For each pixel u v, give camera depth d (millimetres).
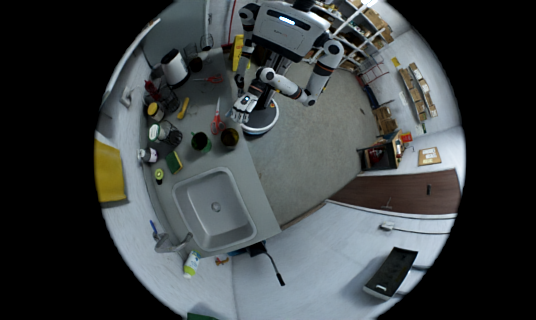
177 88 451
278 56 628
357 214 1040
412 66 855
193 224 458
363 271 371
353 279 354
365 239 653
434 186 394
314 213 1509
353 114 2263
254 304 335
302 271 627
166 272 132
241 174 544
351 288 288
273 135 1579
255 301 367
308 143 1742
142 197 251
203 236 487
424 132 1441
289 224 1445
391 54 1352
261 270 735
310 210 1616
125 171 167
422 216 334
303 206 1604
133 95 194
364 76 2767
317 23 221
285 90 486
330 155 1860
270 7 188
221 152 524
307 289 428
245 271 736
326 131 1893
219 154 520
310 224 1288
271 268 744
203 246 421
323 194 1736
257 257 939
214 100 532
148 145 369
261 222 544
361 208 1080
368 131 2423
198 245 406
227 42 1229
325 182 1770
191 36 318
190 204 526
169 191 403
